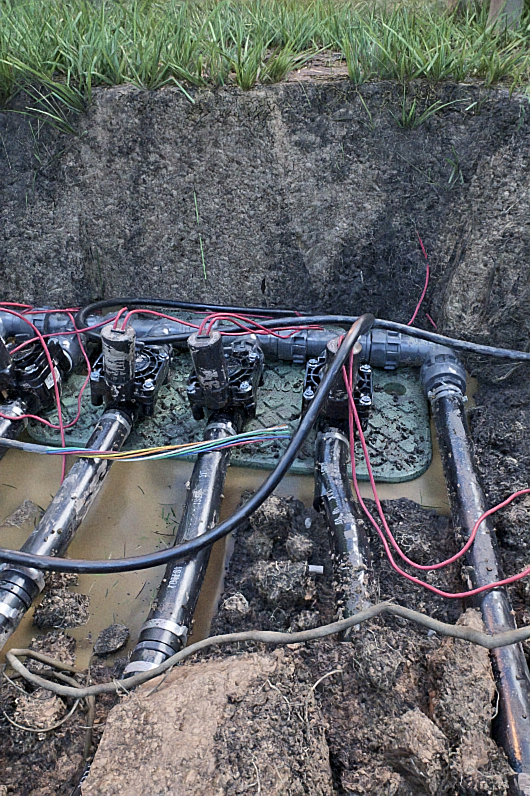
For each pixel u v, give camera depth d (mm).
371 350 703
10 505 573
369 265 814
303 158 778
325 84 752
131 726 322
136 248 844
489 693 349
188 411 668
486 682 354
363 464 600
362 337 712
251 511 464
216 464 541
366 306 821
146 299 836
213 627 457
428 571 482
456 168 730
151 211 813
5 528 550
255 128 736
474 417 655
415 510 557
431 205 781
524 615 437
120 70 746
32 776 359
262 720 306
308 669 356
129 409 611
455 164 718
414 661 397
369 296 815
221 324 742
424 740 311
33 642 441
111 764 303
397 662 349
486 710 338
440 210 776
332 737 348
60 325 754
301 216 801
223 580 502
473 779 296
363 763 337
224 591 492
